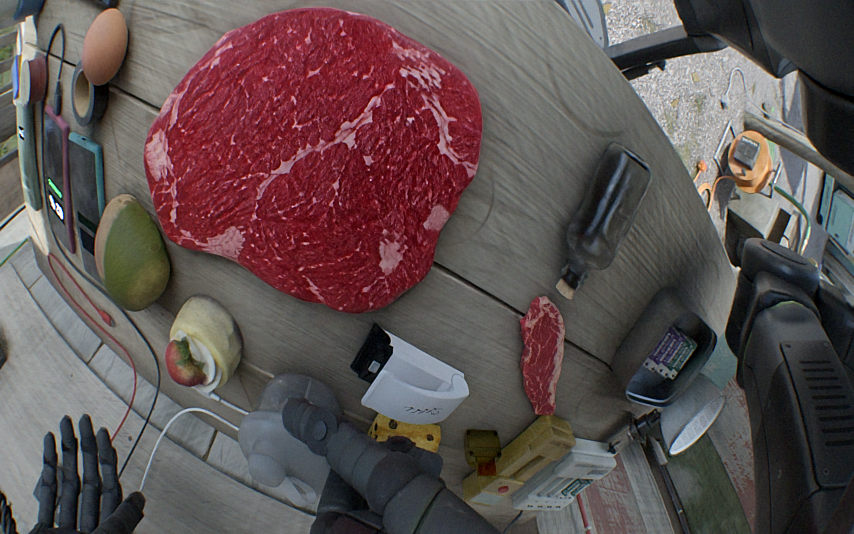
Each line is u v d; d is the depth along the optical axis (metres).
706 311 0.246
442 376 0.251
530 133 0.177
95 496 0.094
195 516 0.239
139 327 0.263
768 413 0.064
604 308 0.239
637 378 0.284
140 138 0.167
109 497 0.102
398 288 0.208
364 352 0.244
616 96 0.160
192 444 0.315
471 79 0.164
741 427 0.651
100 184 0.173
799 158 0.794
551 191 0.194
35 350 0.165
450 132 0.163
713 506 0.626
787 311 0.077
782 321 0.078
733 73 0.735
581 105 0.166
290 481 0.210
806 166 0.795
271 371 0.278
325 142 0.163
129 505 0.108
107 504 0.097
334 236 0.191
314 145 0.165
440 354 0.261
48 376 0.171
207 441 0.333
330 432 0.101
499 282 0.227
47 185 0.157
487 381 0.278
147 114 0.159
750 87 0.733
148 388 0.316
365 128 0.161
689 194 0.187
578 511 0.584
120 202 0.166
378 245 0.194
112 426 0.226
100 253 0.155
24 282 0.191
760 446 0.064
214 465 0.317
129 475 0.208
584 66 0.154
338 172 0.172
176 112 0.149
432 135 0.164
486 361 0.266
